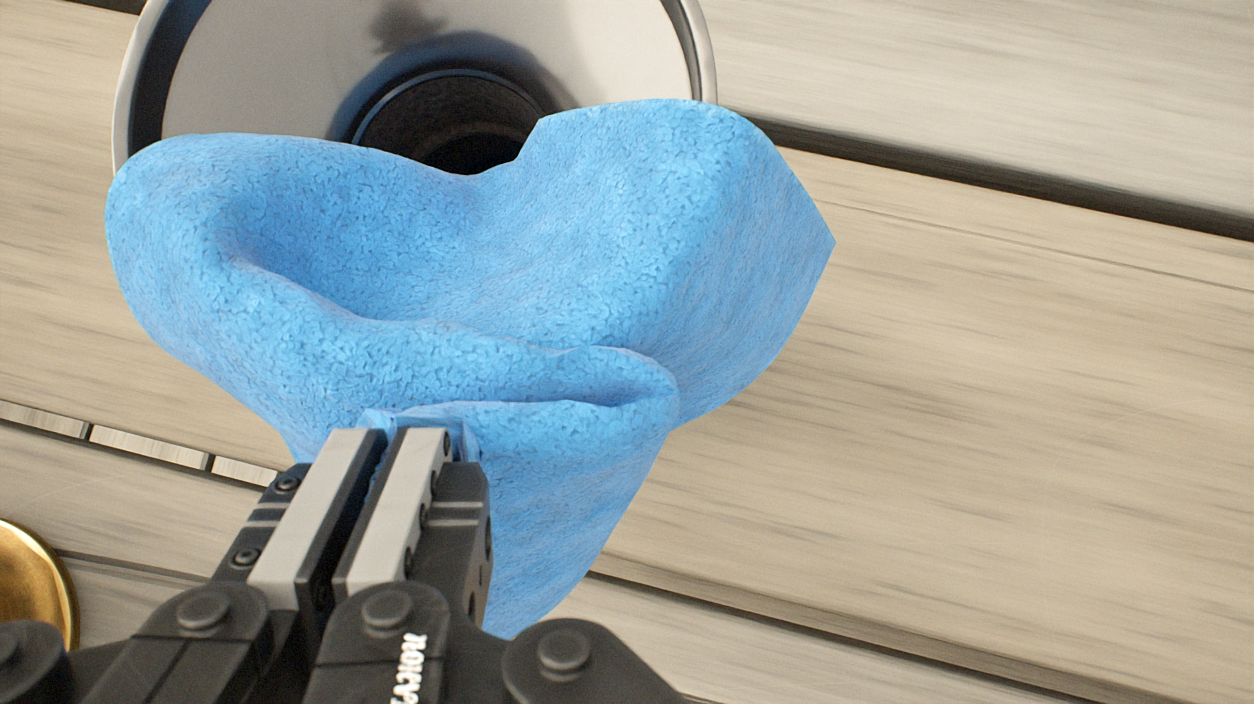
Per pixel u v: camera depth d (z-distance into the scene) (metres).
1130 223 0.305
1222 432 0.292
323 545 0.105
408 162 0.194
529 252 0.178
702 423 0.304
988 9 0.320
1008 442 0.296
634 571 0.751
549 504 0.162
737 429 0.302
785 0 0.326
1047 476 0.293
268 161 0.170
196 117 0.183
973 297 0.304
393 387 0.146
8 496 0.316
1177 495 0.290
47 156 0.336
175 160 0.165
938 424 0.298
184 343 0.161
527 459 0.145
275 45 0.188
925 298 0.305
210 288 0.148
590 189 0.174
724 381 0.231
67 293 0.327
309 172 0.175
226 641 0.089
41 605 0.302
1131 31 0.315
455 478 0.125
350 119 0.199
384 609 0.091
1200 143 0.307
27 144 0.337
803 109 0.319
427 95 0.211
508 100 0.211
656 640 0.293
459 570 0.107
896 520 0.294
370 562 0.102
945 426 0.298
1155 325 0.299
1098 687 0.713
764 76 0.322
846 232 0.311
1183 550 0.287
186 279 0.151
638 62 0.180
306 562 0.102
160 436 0.316
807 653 0.290
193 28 0.183
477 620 0.114
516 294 0.167
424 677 0.085
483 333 0.160
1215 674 0.280
